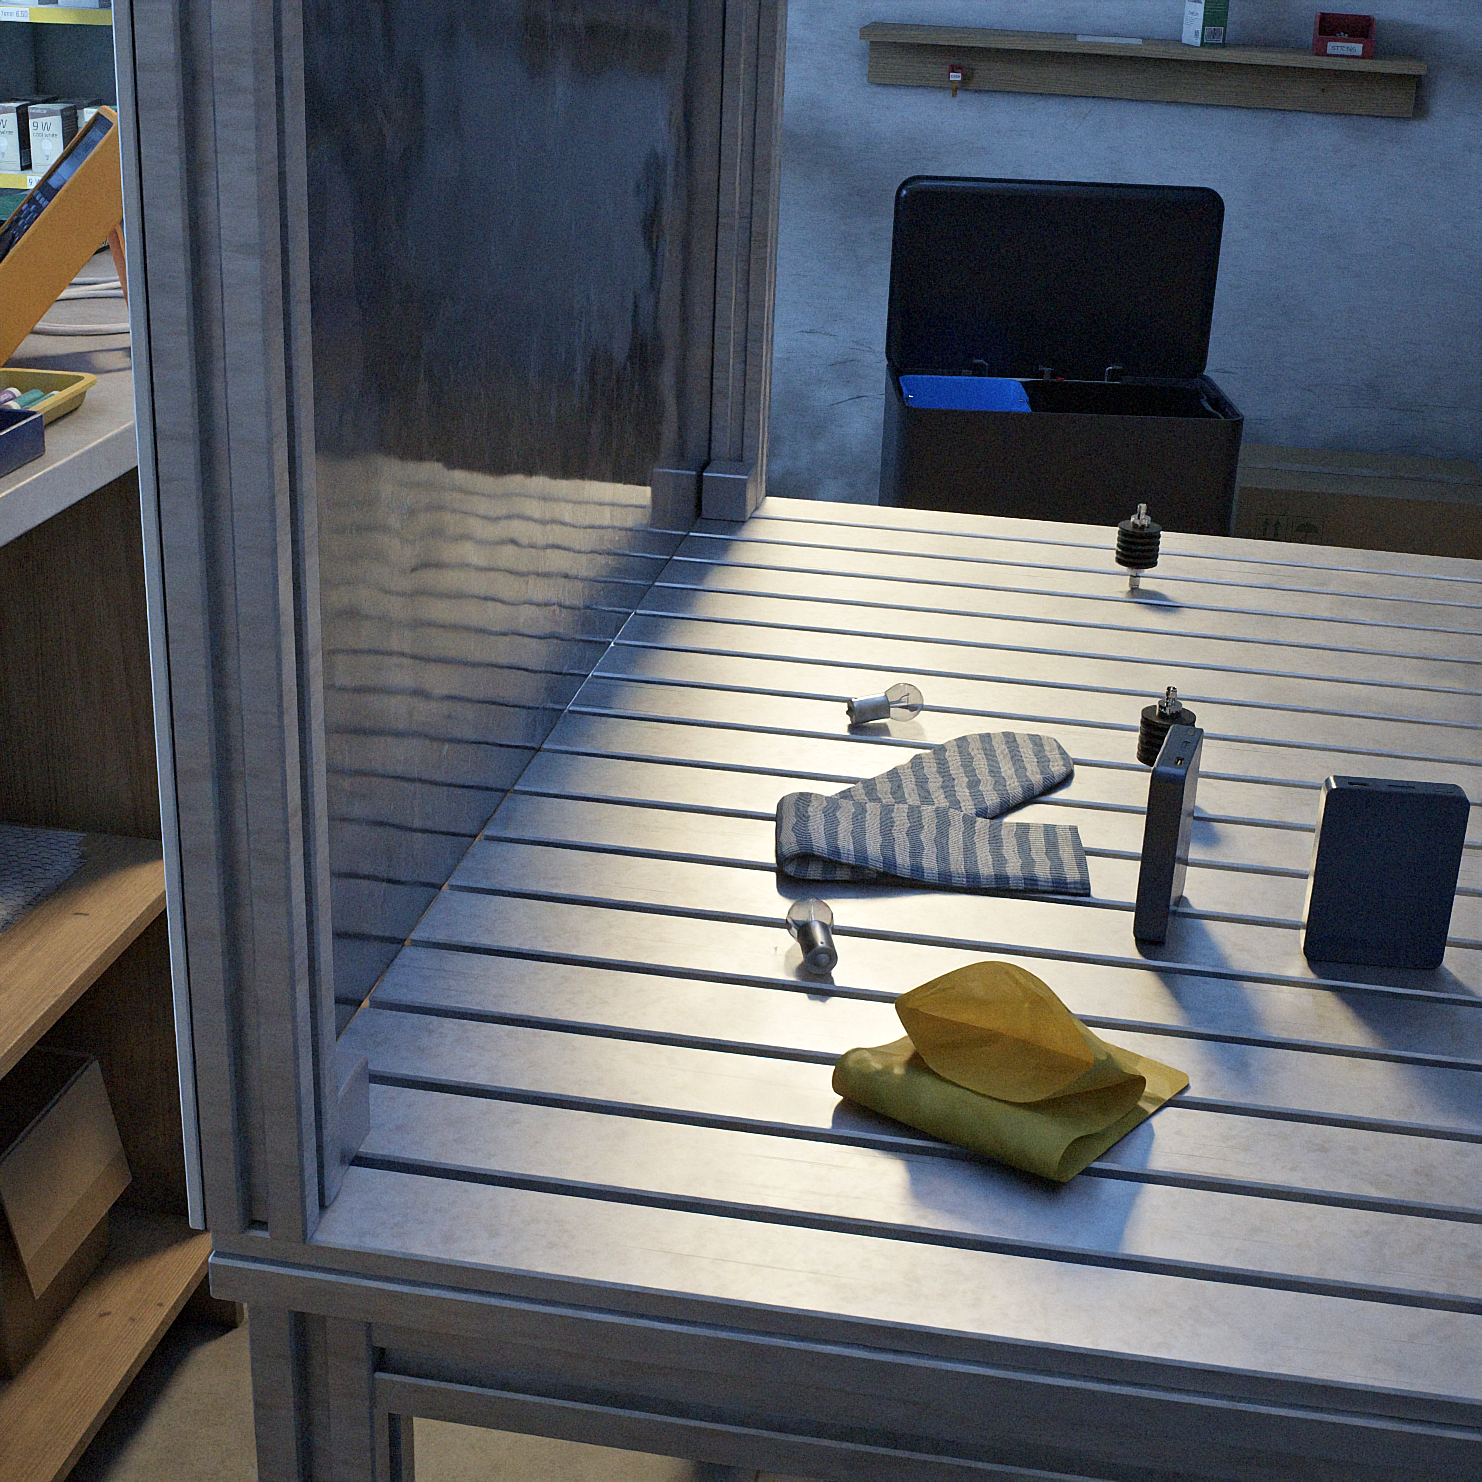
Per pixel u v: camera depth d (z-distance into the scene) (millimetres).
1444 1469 767
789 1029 980
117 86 670
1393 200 3698
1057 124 3756
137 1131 2019
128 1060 1992
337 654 908
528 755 1242
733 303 1662
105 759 1881
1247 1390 774
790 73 3809
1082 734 1313
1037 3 3691
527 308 1142
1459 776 1275
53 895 1795
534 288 1152
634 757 1261
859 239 3891
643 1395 843
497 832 1158
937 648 1441
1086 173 3777
